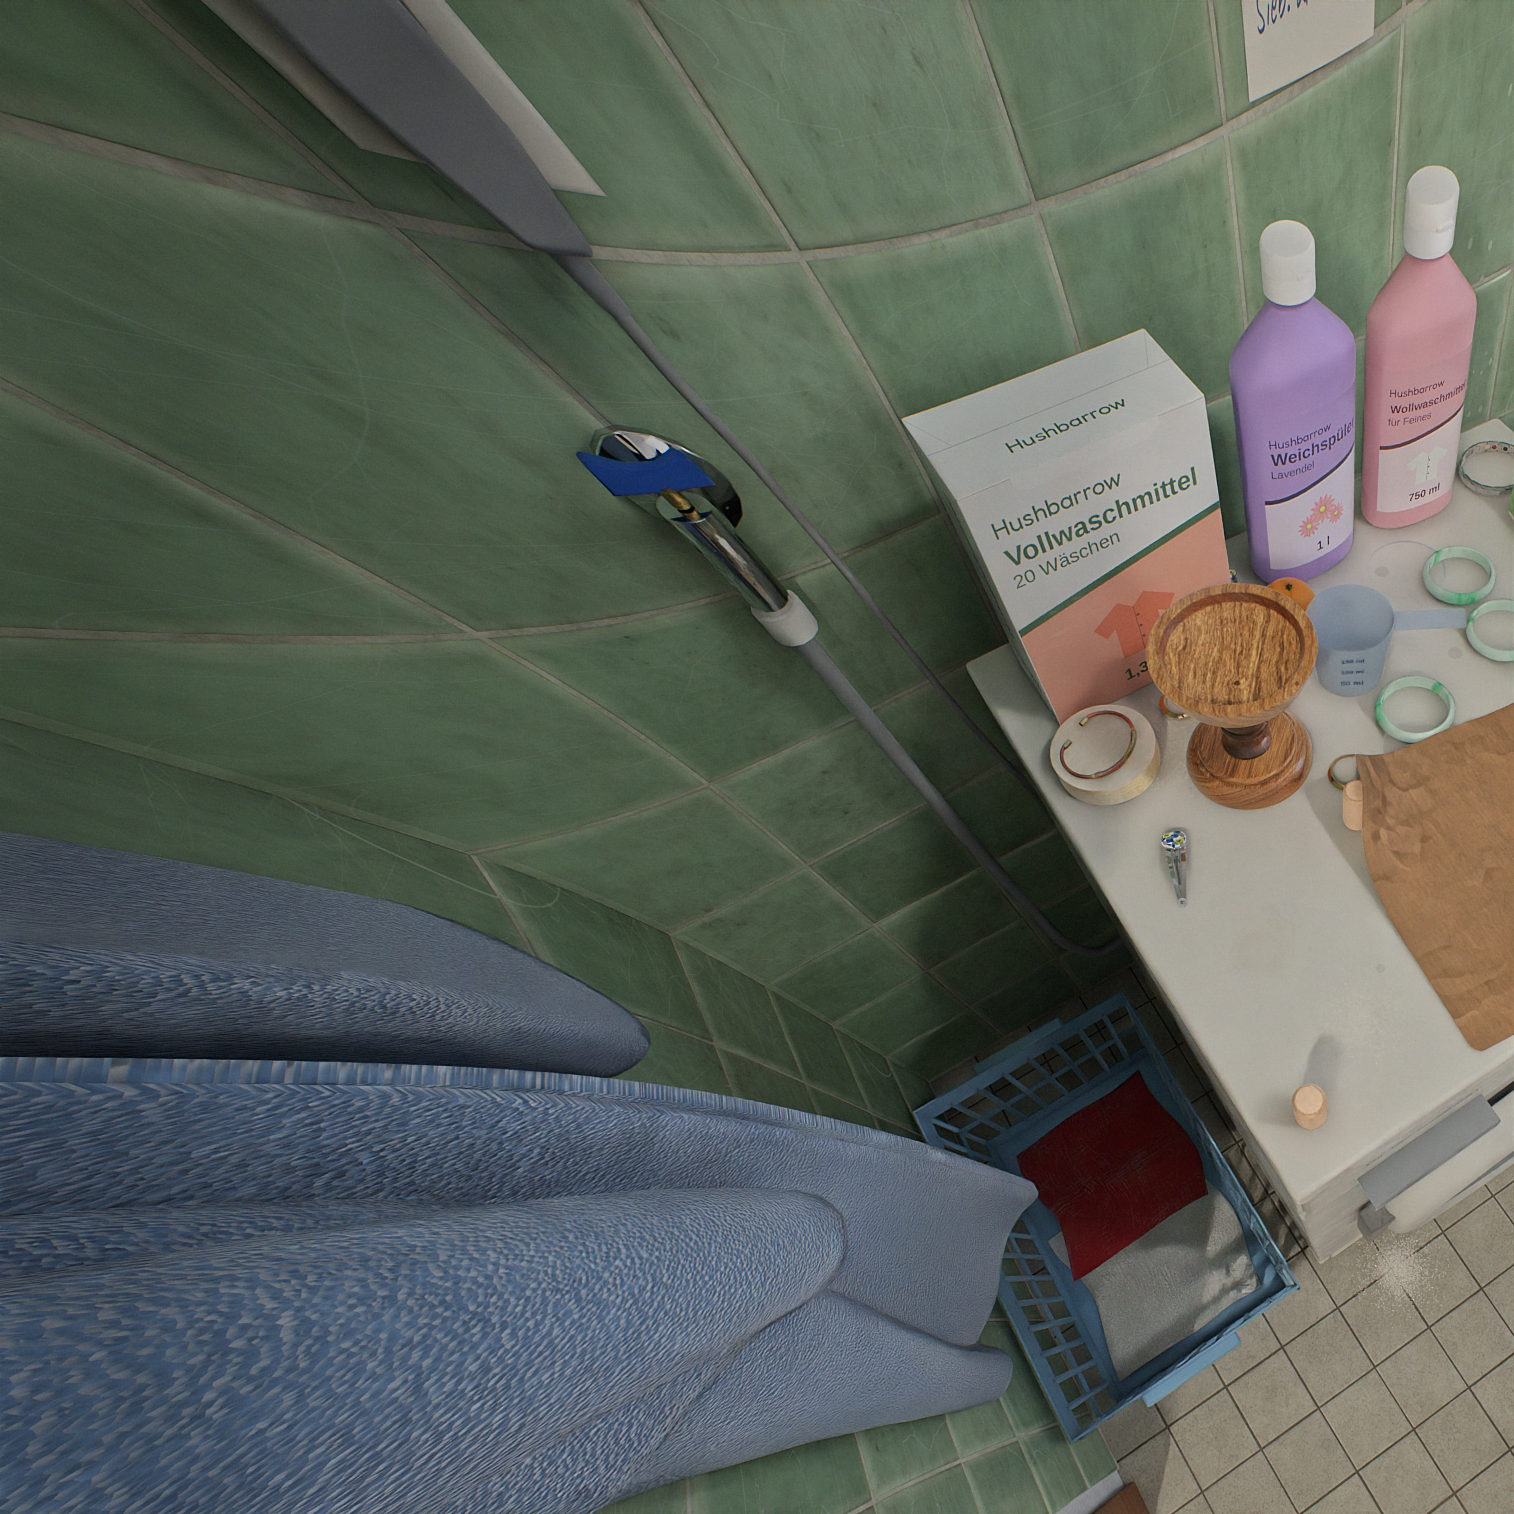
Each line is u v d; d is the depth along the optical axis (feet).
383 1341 1.021
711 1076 2.613
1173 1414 4.111
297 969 1.188
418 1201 1.225
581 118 1.732
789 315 1.899
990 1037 4.764
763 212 1.822
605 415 1.908
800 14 1.749
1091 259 2.079
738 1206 1.378
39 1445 0.929
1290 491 2.256
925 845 3.288
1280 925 2.102
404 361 1.831
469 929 1.817
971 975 4.174
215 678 2.087
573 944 2.454
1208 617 1.995
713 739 2.452
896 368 2.022
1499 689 2.399
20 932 1.204
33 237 1.751
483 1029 1.378
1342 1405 4.131
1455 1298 4.331
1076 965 4.685
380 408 1.860
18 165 1.719
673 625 2.187
